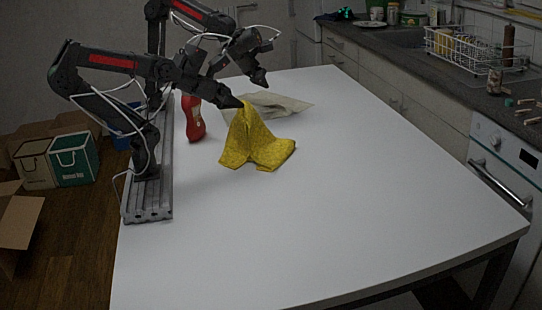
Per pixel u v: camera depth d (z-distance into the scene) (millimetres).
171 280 668
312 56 2842
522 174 978
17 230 1592
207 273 687
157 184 909
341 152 1088
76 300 1478
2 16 2510
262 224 820
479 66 1432
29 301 1422
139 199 851
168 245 762
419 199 856
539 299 908
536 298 923
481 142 1168
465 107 1258
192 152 1138
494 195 831
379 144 1115
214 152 1132
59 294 1498
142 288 645
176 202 906
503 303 1075
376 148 1095
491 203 805
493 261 787
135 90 3093
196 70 942
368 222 800
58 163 2307
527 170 957
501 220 744
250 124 1029
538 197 921
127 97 3098
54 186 2366
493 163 1123
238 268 698
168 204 832
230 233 796
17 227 1612
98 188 2387
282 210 862
